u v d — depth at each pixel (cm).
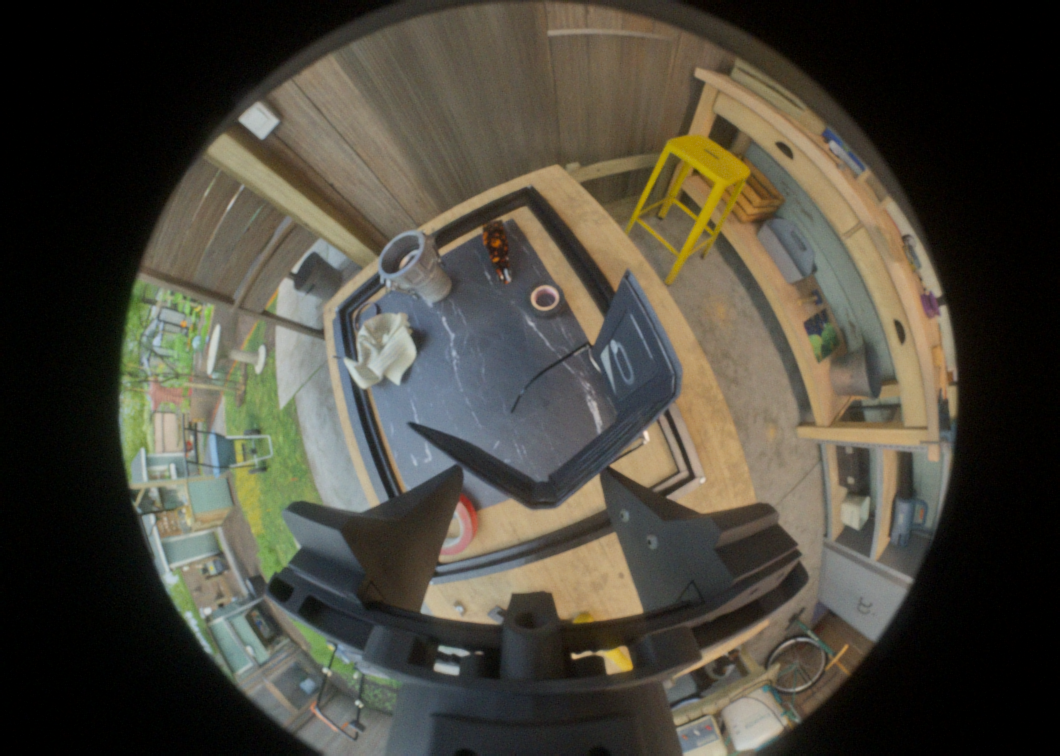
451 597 31.6
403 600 5.6
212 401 192.4
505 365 32.9
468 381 33.5
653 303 31.3
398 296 36.5
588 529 29.0
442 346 34.4
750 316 99.4
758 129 29.7
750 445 95.2
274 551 137.1
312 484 128.2
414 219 77.8
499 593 30.7
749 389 97.4
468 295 34.6
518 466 31.7
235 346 175.6
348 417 36.5
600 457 10.1
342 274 111.9
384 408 35.1
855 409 68.2
